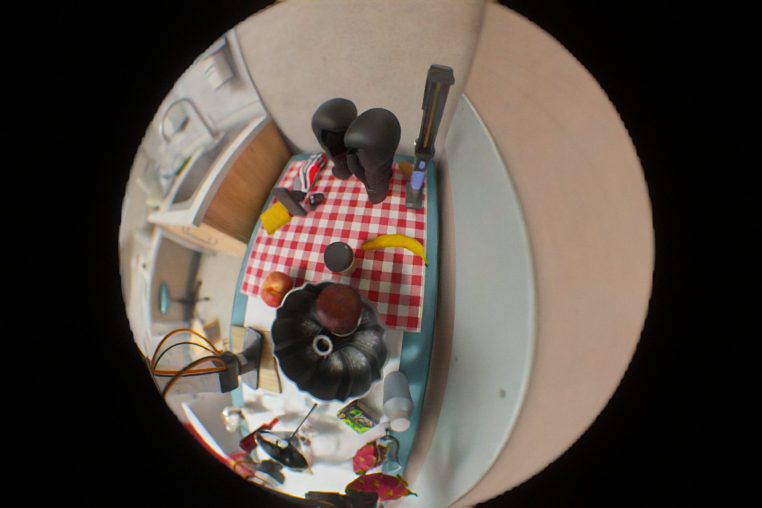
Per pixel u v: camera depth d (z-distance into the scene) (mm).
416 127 454
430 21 109
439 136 472
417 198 421
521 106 114
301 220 431
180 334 611
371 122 221
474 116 237
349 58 234
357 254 397
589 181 54
